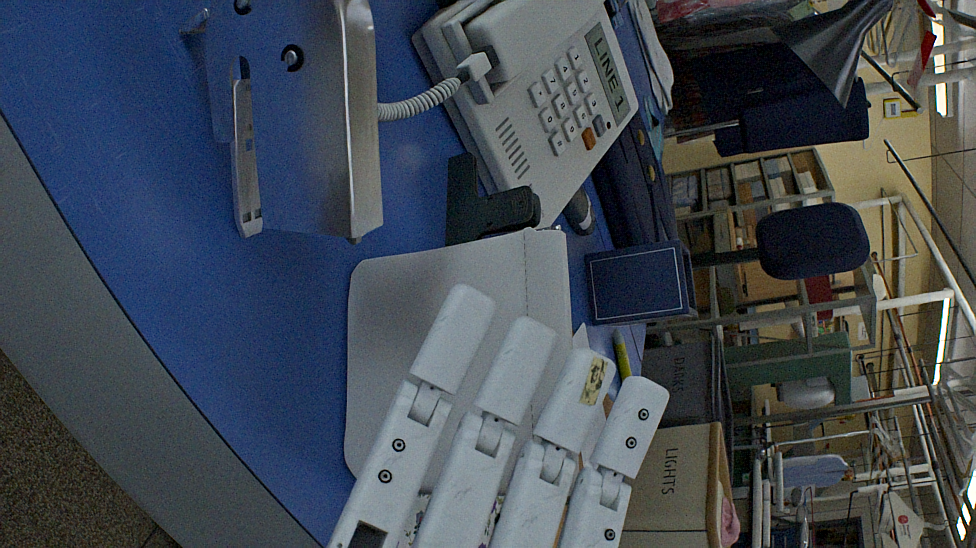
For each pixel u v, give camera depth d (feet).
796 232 6.401
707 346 10.755
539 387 0.766
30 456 2.512
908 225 15.130
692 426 9.306
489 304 0.539
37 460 2.544
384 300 0.889
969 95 10.238
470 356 0.531
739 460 18.923
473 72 1.163
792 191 14.767
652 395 0.560
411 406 0.514
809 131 6.659
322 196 0.658
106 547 2.797
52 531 2.524
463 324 0.531
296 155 0.653
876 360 18.265
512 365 0.535
